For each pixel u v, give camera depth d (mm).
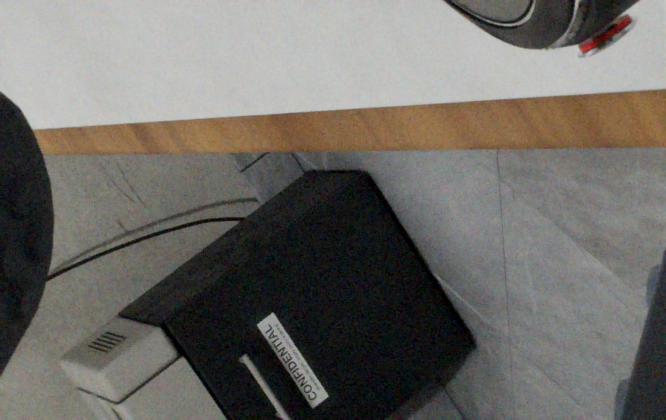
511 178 2719
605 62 271
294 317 3112
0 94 134
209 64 412
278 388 3104
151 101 465
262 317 3091
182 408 3042
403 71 330
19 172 137
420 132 344
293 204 3228
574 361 2951
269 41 374
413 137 348
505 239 2874
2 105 134
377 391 3172
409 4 312
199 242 3366
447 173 2898
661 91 266
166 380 3031
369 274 3162
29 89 558
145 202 3326
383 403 3176
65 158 3270
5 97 135
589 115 288
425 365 3205
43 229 139
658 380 97
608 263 2632
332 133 381
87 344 3180
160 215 3337
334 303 3139
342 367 3147
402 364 3188
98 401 3156
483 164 2768
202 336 3052
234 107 417
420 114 339
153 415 3024
